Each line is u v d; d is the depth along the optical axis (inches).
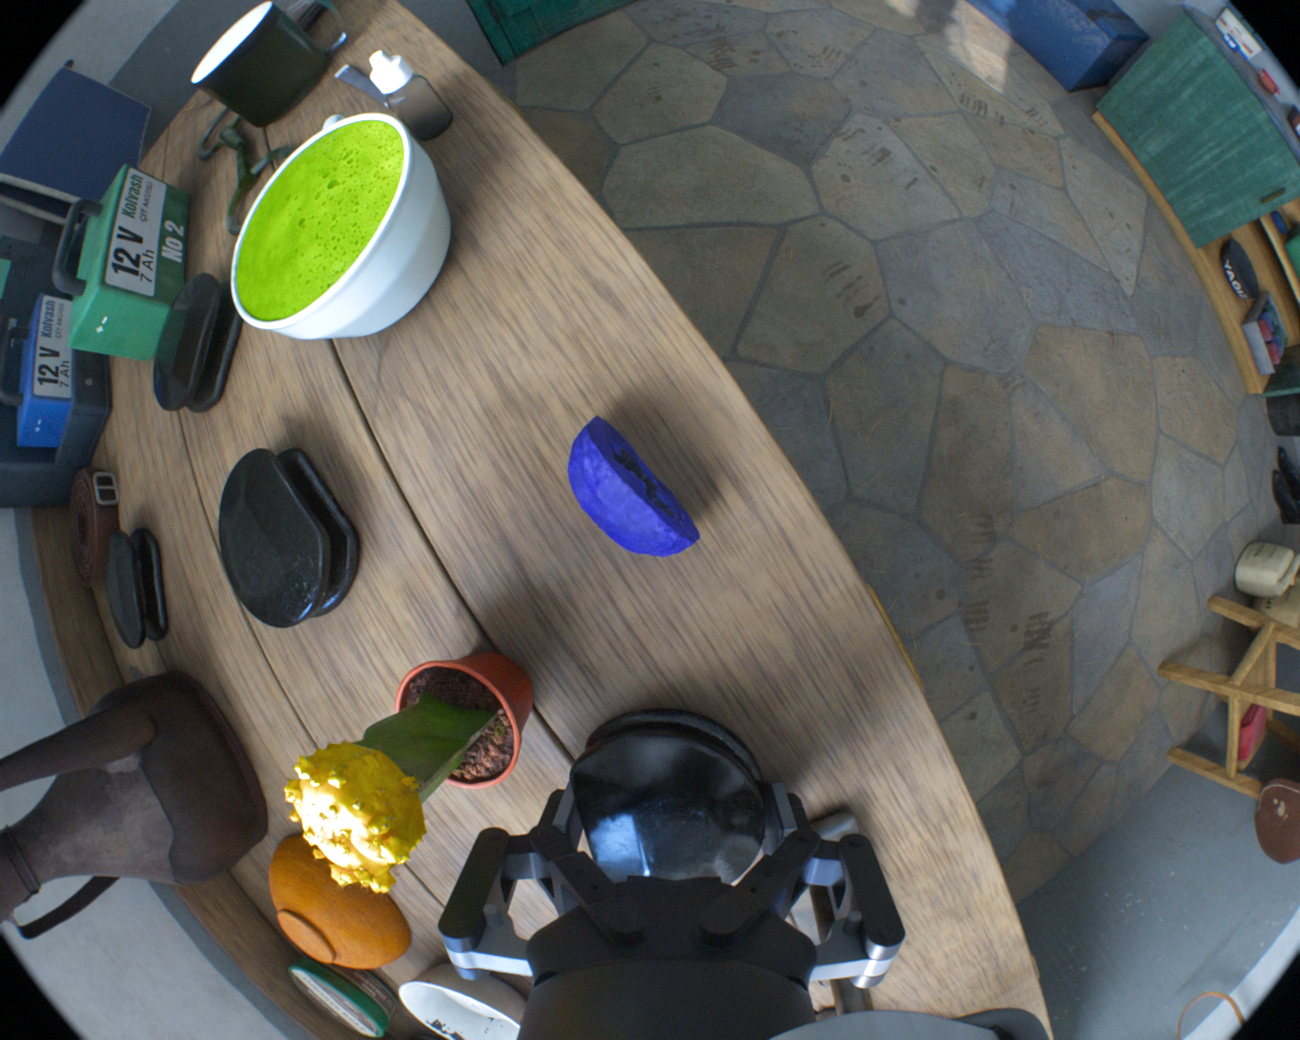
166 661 9.84
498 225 8.04
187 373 7.69
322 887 8.15
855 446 40.10
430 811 8.82
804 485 7.77
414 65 8.07
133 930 4.90
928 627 40.13
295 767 3.71
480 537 8.33
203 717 8.76
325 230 5.63
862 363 39.62
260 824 9.23
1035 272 36.74
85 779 4.63
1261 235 19.91
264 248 5.80
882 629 7.70
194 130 9.23
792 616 7.85
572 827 6.75
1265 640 21.90
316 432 8.65
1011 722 39.39
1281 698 15.73
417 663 8.61
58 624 8.15
